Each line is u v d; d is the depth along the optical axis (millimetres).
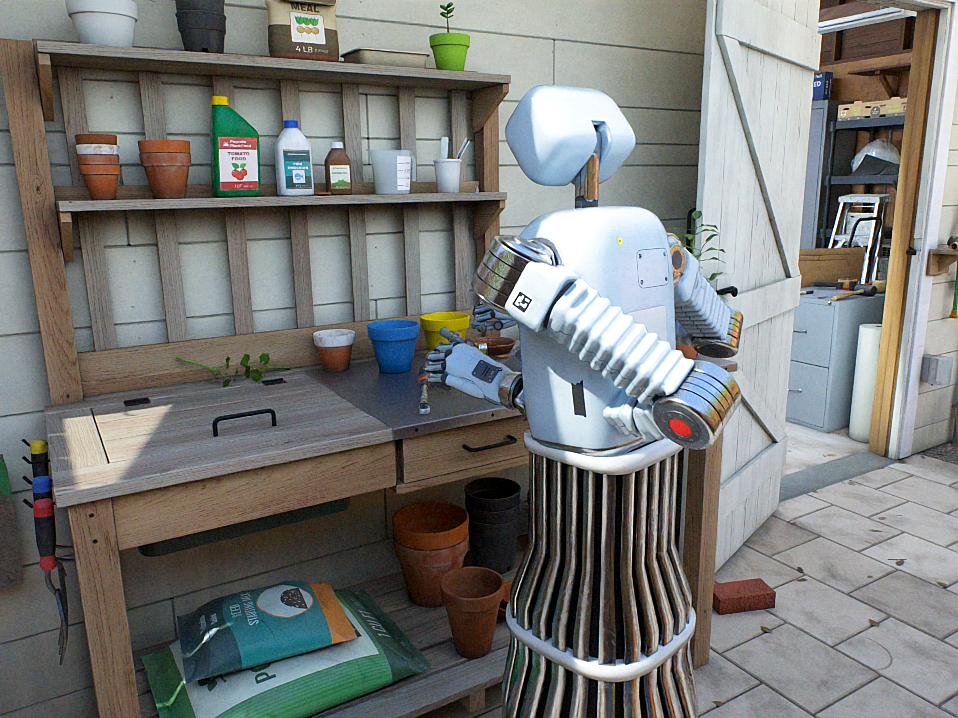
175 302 1736
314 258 1933
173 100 1694
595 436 1121
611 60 2301
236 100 1763
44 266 1554
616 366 1006
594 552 1199
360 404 1579
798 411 4157
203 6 1539
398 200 1819
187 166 1606
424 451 1495
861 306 3970
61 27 1559
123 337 1733
